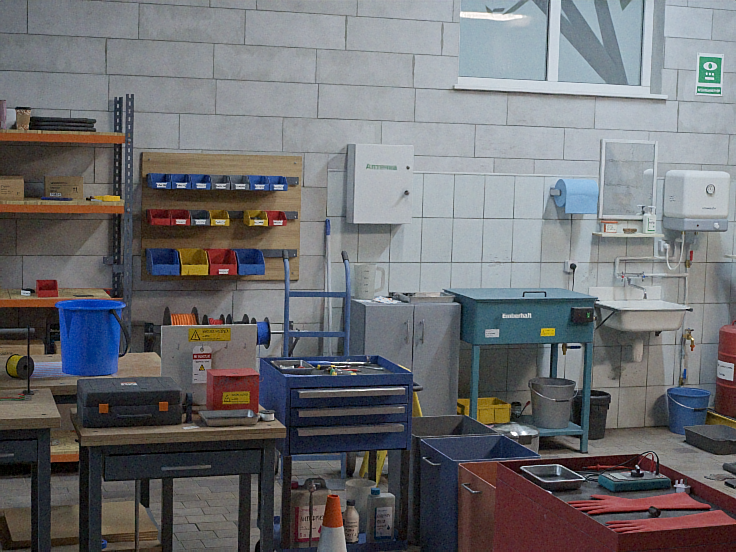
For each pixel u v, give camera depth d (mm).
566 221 7890
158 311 7151
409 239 7577
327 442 4989
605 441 7774
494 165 7700
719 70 8118
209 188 6971
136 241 7071
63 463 6852
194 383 4709
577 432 7416
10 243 6857
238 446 4370
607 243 7997
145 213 7054
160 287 7139
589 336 7371
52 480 6501
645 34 8083
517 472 3513
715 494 3258
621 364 8121
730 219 8264
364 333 7115
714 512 3147
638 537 2868
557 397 7399
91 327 4813
